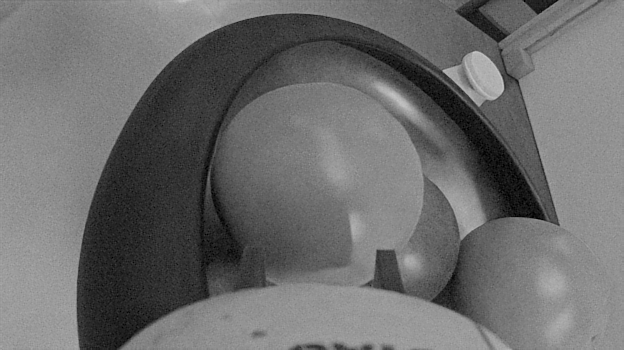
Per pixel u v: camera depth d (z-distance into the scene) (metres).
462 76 0.275
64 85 0.213
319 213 0.102
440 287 0.181
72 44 0.225
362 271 0.114
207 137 0.121
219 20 0.296
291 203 0.103
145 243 0.103
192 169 0.114
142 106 0.129
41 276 0.175
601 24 0.507
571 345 0.164
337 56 0.232
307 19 0.177
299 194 0.102
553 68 0.545
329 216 0.103
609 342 0.405
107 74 0.230
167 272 0.101
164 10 0.271
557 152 0.506
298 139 0.105
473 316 0.176
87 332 0.101
